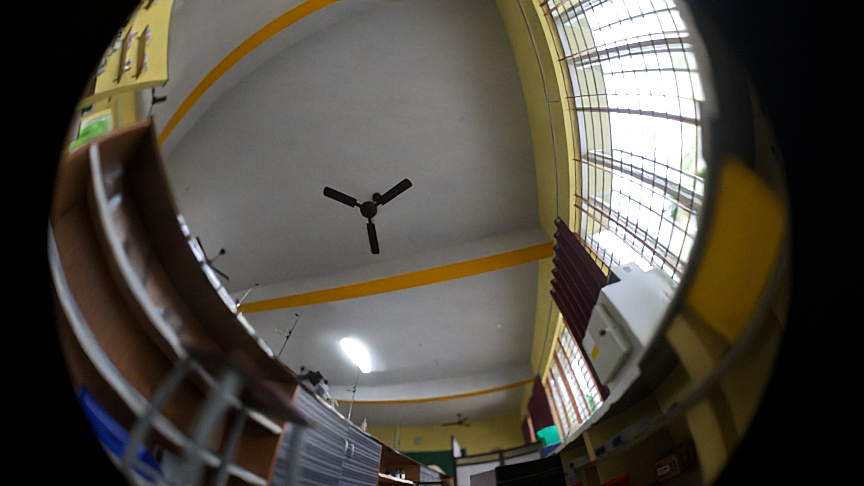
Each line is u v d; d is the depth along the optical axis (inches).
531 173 112.99
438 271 121.82
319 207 125.60
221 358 12.24
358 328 175.41
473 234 132.45
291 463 13.13
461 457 144.21
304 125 101.81
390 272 128.23
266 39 60.10
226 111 91.44
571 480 32.16
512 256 116.37
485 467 130.48
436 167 114.03
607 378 34.18
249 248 140.71
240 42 68.62
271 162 111.05
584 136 68.47
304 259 143.85
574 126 68.55
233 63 63.13
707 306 9.19
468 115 100.04
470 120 101.27
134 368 11.10
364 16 72.38
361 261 143.35
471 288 152.20
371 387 222.51
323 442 33.59
